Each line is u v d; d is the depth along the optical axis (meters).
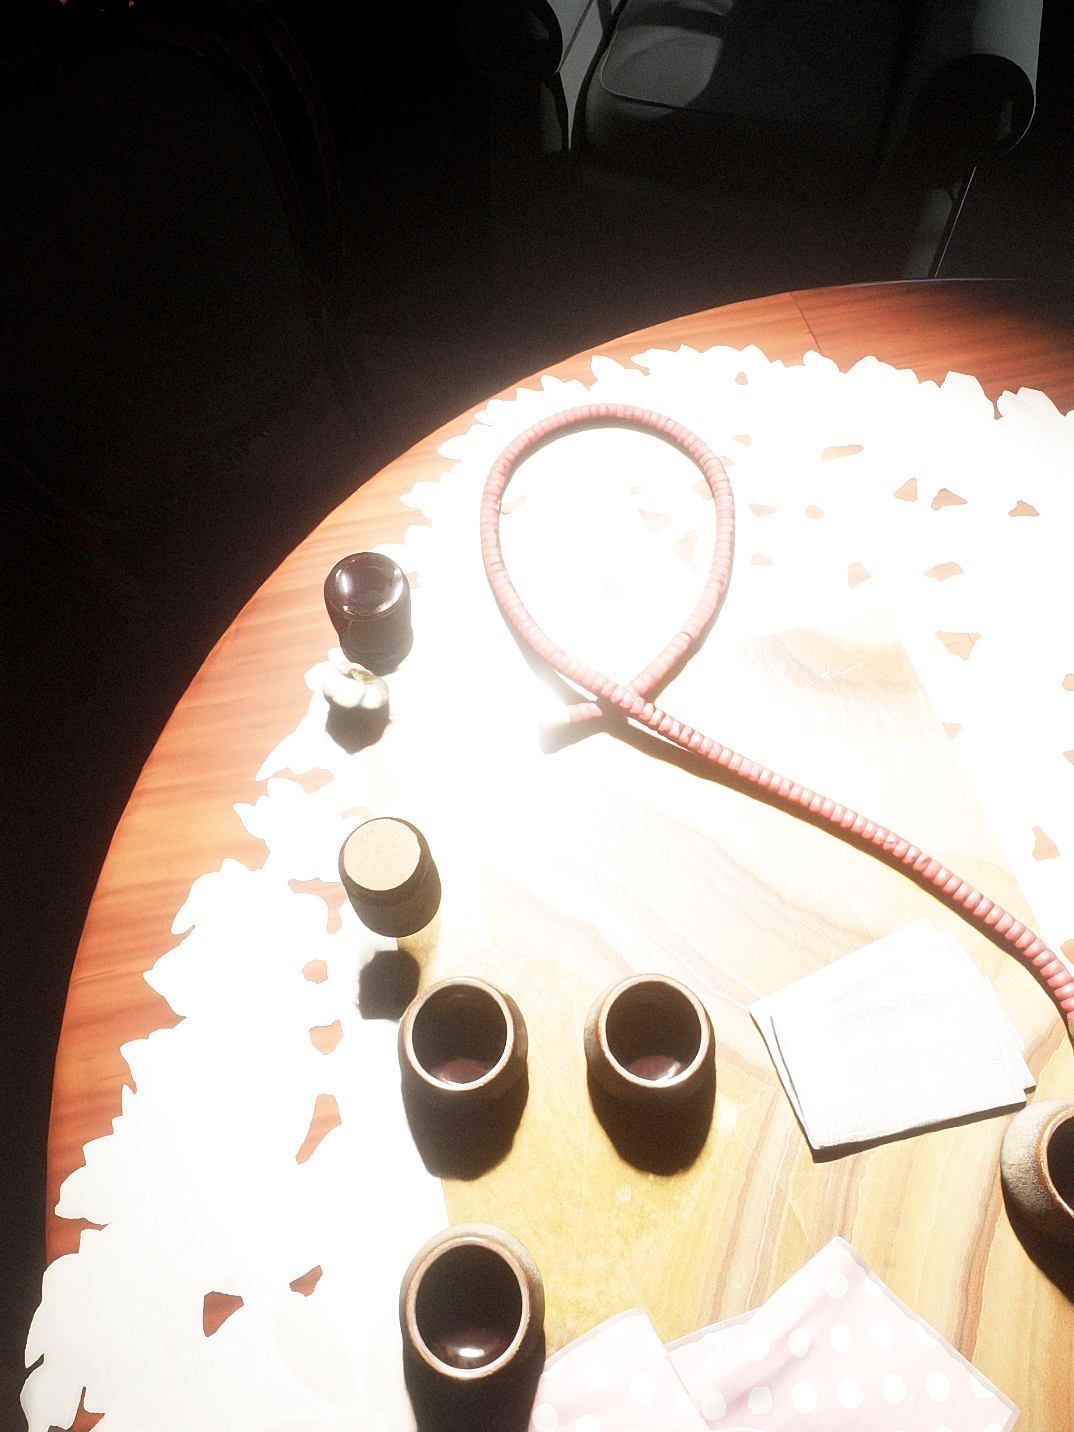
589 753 0.727
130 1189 0.599
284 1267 0.580
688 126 1.662
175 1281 0.577
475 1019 0.635
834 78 1.667
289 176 1.035
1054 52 2.449
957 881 0.666
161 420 1.021
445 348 1.998
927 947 0.654
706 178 1.774
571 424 0.860
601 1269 0.578
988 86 1.458
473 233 2.154
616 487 0.841
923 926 0.667
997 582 0.796
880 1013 0.633
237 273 1.021
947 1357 0.556
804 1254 0.581
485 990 0.595
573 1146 0.607
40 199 0.853
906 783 0.715
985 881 0.682
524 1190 0.596
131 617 1.091
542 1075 0.626
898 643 0.768
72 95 0.849
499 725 0.737
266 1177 0.601
